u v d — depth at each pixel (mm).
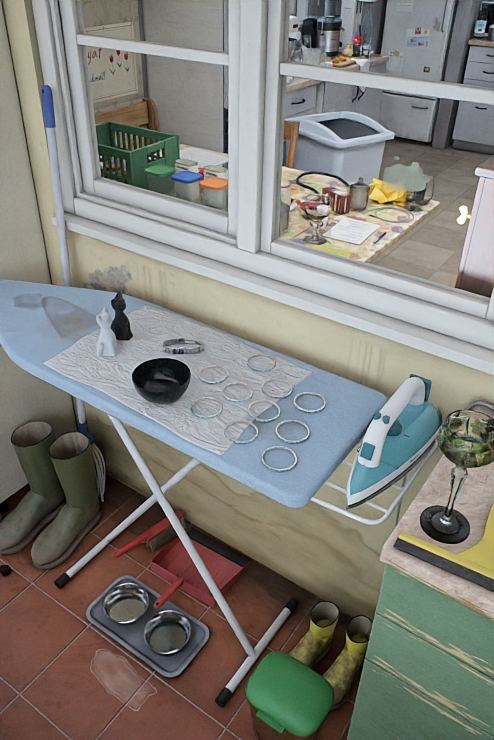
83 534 2111
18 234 1825
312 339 1482
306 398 1323
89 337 1506
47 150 1714
